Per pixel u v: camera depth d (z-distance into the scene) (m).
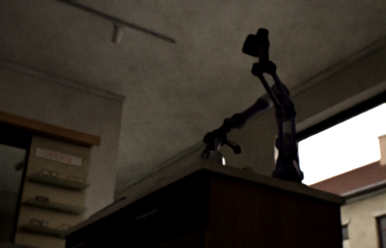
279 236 1.757
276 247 1.736
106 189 4.806
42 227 4.217
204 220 1.626
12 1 3.916
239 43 4.294
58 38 4.325
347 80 4.429
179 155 6.462
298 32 4.130
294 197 1.849
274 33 4.154
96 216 2.276
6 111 4.557
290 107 1.939
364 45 4.255
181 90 5.027
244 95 5.069
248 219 1.713
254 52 1.869
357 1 3.772
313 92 4.746
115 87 5.022
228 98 5.135
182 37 4.248
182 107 5.340
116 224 2.135
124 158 6.642
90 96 5.032
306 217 1.848
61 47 4.443
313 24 4.032
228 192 1.707
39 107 4.727
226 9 3.908
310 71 4.637
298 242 1.792
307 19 3.979
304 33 4.139
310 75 4.697
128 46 4.392
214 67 4.637
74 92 4.957
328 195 1.910
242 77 4.771
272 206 1.784
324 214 1.898
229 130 2.208
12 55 4.583
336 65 4.526
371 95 4.305
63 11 4.002
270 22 4.029
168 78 4.835
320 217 1.883
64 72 4.808
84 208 4.638
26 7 3.974
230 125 2.188
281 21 4.013
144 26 4.134
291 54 4.409
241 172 1.735
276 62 4.528
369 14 3.899
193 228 1.691
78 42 4.367
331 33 4.126
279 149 1.907
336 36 4.159
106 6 3.928
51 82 4.868
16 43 4.414
